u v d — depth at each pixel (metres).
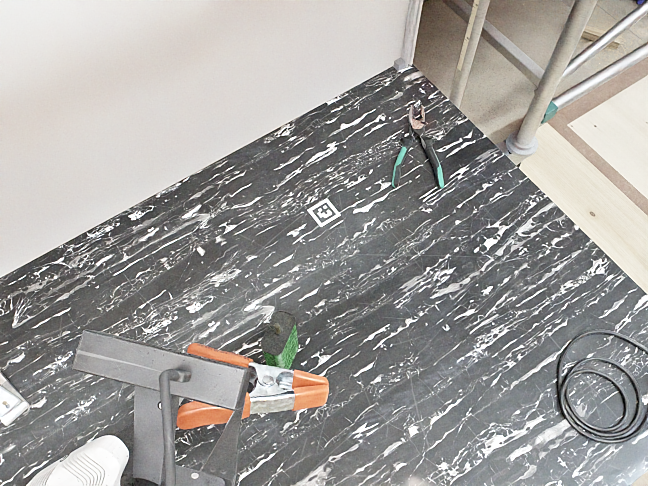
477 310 1.077
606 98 2.214
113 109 0.969
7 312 1.077
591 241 1.140
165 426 0.380
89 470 0.424
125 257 1.127
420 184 1.200
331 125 1.269
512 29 2.378
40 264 1.121
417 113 1.283
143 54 0.923
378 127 1.266
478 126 2.158
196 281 1.104
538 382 1.017
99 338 0.446
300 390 0.657
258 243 1.140
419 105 1.293
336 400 1.004
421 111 1.263
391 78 1.328
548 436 0.977
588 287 1.097
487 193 1.190
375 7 1.160
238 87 1.102
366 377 1.022
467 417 0.991
